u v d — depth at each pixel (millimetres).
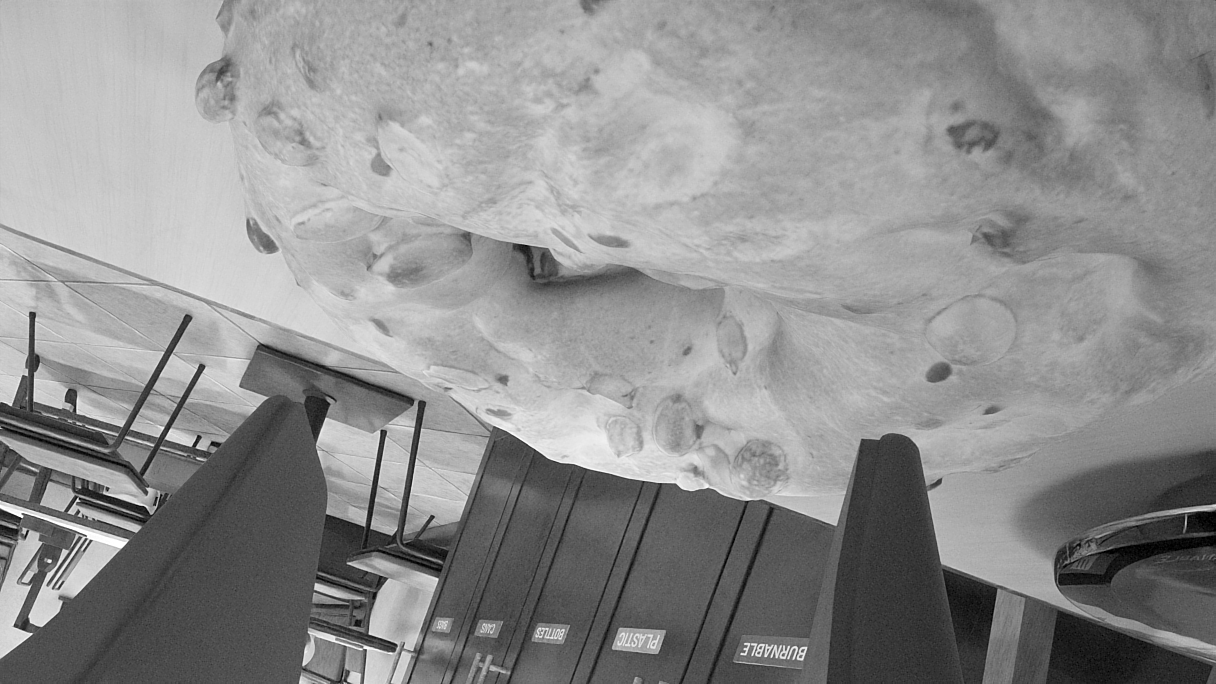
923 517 56
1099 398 78
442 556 2705
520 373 119
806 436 101
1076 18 54
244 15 77
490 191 71
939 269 66
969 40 54
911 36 54
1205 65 56
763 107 57
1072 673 986
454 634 2172
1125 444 142
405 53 65
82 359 3416
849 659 52
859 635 52
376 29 65
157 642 69
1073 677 986
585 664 1522
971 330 70
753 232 64
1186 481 147
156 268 194
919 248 64
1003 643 833
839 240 62
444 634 2253
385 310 114
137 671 68
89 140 147
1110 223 61
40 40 124
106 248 192
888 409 87
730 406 107
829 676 51
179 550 71
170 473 3567
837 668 52
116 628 67
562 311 108
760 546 1194
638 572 1467
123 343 3028
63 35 121
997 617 845
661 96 60
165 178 152
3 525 6315
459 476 3412
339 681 5338
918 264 65
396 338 119
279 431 78
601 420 122
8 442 2630
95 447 2553
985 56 54
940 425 87
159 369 2543
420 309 113
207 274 189
